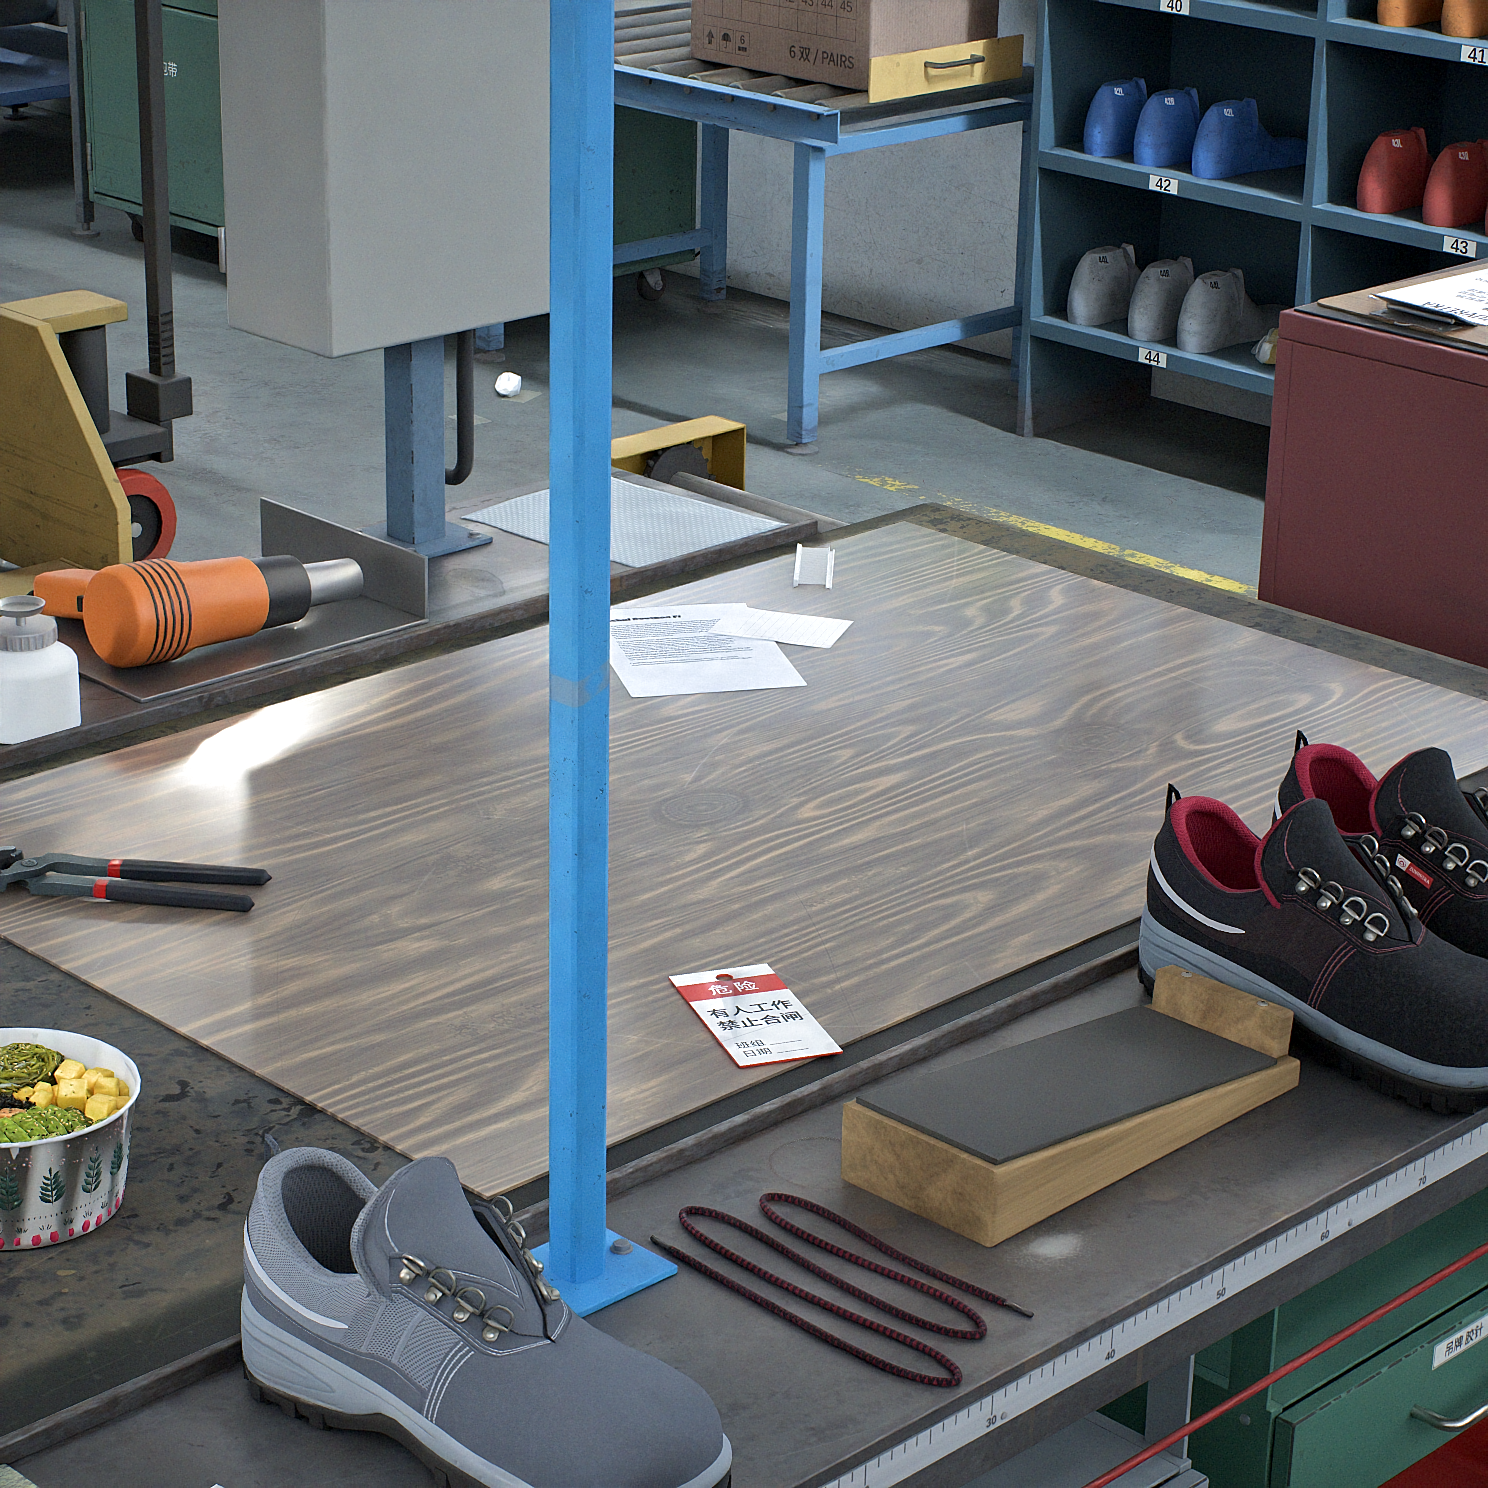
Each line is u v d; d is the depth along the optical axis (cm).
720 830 257.3
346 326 299.7
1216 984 223.0
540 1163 208.3
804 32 612.1
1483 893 228.9
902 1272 197.5
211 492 588.0
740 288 730.1
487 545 320.6
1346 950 220.7
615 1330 190.9
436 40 298.2
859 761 270.9
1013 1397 188.7
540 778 266.2
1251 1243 202.5
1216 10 576.1
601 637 181.9
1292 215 575.2
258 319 305.5
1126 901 246.6
